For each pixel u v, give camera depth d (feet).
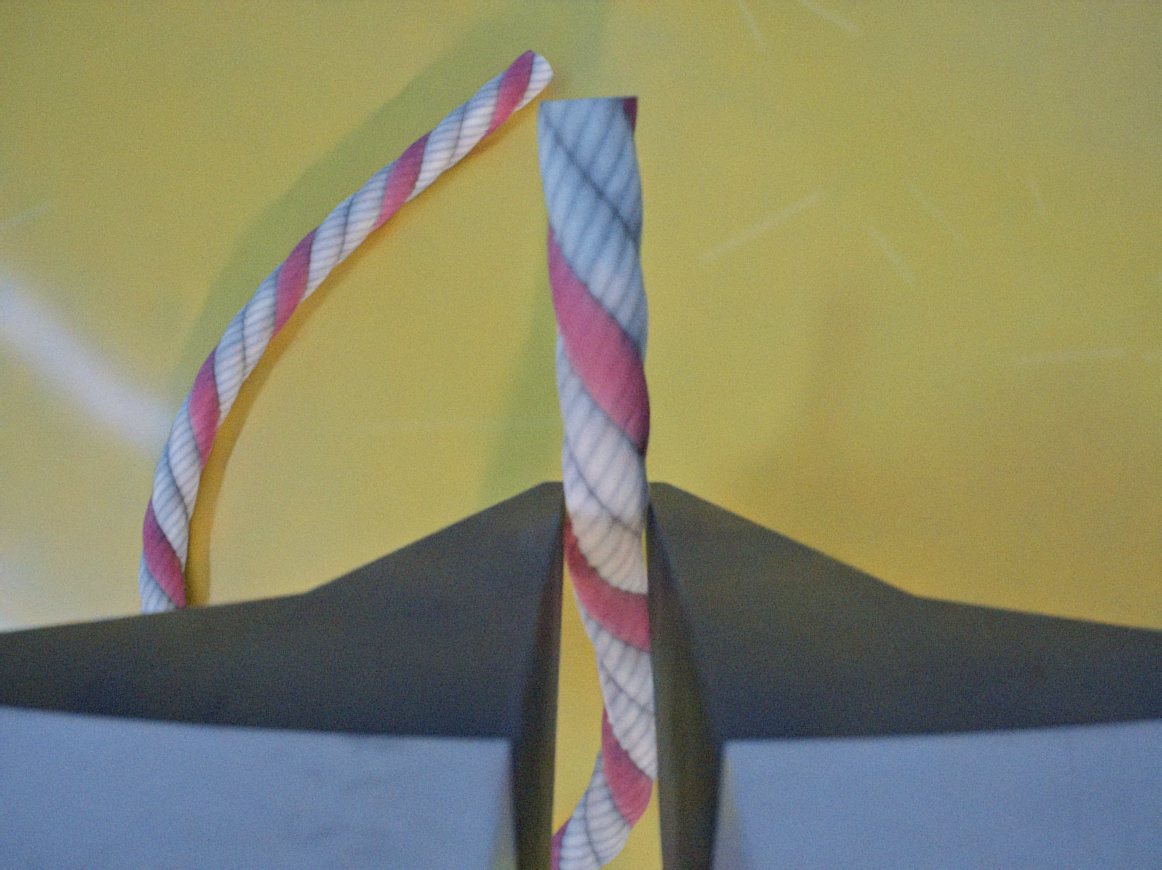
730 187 0.605
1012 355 0.594
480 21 0.619
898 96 0.629
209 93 0.597
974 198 0.616
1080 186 0.625
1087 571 0.568
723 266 0.593
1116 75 0.649
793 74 0.626
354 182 0.589
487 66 0.612
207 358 0.536
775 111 0.619
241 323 0.537
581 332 0.248
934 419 0.581
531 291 0.582
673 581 0.202
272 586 0.535
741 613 0.177
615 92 0.614
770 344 0.584
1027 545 0.569
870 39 0.637
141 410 0.551
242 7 0.612
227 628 0.165
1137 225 0.622
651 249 0.592
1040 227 0.615
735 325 0.585
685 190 0.602
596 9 0.627
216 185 0.583
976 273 0.604
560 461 0.561
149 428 0.549
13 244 0.567
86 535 0.533
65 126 0.586
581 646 0.540
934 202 0.613
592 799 0.369
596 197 0.233
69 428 0.546
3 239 0.567
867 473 0.572
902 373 0.586
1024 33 0.649
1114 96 0.644
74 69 0.596
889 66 0.633
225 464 0.548
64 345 0.556
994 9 0.652
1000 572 0.564
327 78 0.604
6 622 0.519
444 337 0.572
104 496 0.539
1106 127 0.638
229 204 0.581
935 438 0.579
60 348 0.555
